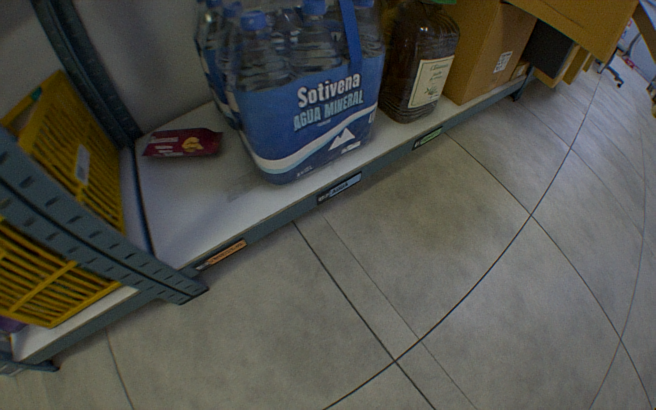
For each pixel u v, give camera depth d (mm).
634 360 296
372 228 604
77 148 329
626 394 241
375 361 438
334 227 606
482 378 397
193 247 415
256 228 455
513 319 463
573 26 265
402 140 560
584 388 315
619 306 418
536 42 636
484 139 789
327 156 485
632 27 2704
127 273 306
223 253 444
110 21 332
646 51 2649
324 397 398
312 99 355
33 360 245
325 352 450
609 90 1368
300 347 455
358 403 390
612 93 1345
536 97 1004
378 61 365
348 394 403
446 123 630
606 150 826
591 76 1450
